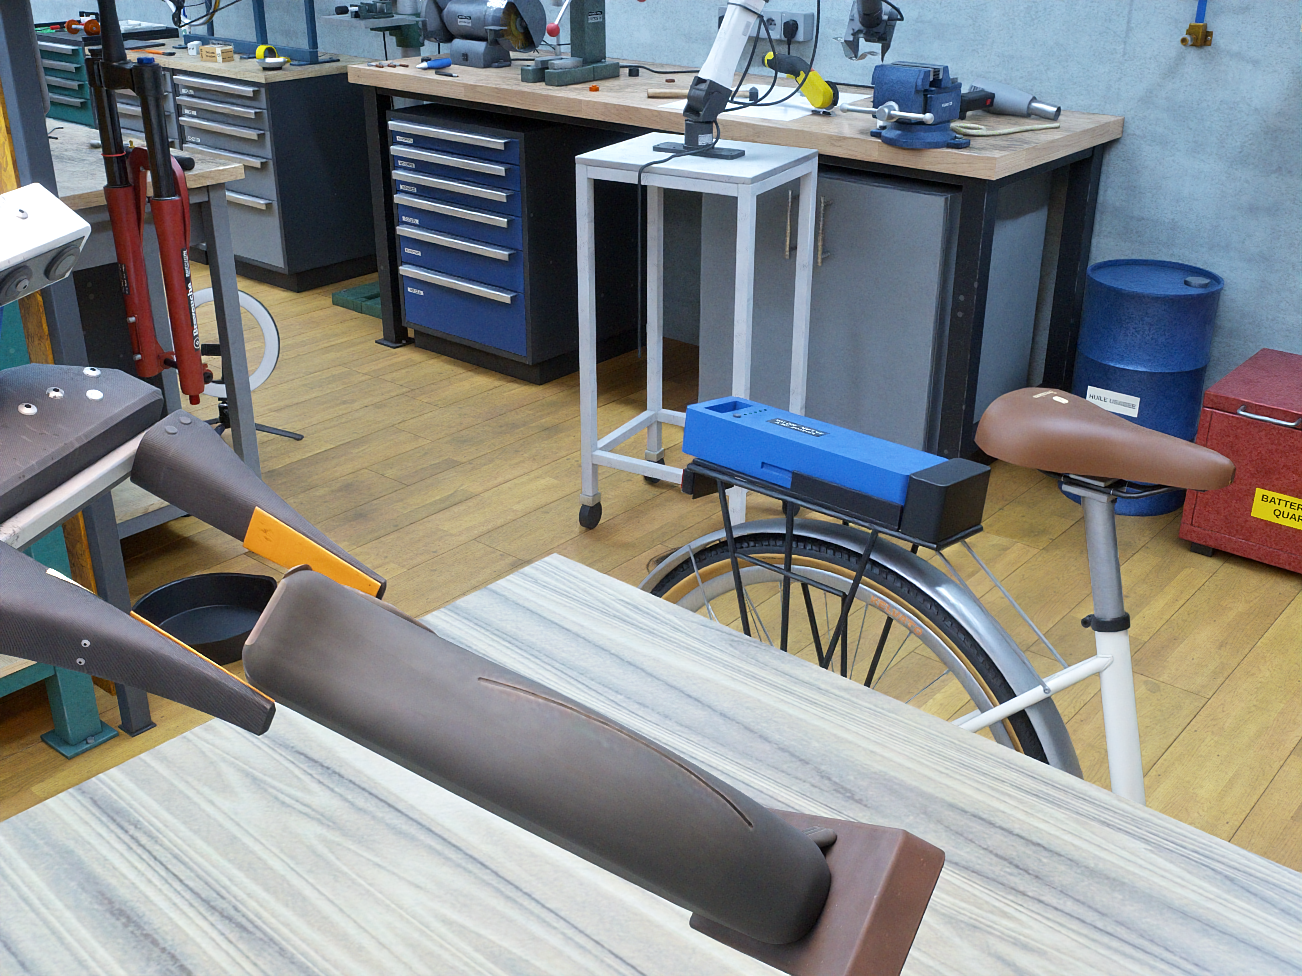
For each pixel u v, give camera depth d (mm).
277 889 977
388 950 923
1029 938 935
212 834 1032
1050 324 3635
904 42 3750
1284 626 2907
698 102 2929
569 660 1259
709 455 1739
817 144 3221
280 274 5160
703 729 1159
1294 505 3019
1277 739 2531
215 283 2930
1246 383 3111
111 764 2447
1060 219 3622
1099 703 2637
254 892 974
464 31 4193
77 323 2225
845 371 3416
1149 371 3242
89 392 489
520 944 928
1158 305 3180
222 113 5004
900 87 2952
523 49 4152
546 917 952
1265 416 2999
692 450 1755
